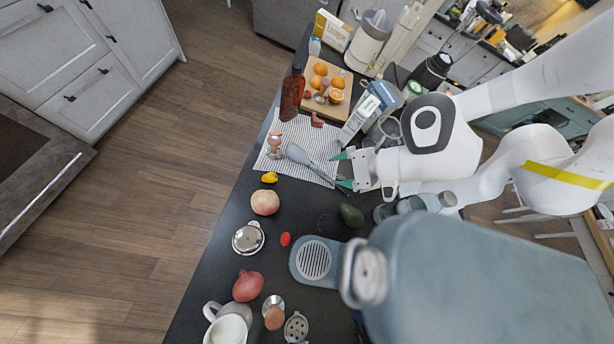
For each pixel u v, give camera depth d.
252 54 2.001
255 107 1.748
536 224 2.505
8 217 0.862
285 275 0.481
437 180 0.331
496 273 0.133
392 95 0.663
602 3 1.599
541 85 0.265
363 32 0.790
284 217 0.537
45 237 0.986
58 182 1.009
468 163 0.287
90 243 1.033
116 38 1.091
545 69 0.254
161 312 1.020
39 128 0.865
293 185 0.585
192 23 1.894
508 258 0.143
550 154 0.399
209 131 1.509
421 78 0.943
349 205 0.566
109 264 1.026
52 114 0.916
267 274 0.468
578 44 0.214
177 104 1.509
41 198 0.916
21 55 0.771
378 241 0.133
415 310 0.103
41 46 0.817
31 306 0.885
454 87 2.320
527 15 1.992
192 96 1.580
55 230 1.008
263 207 0.459
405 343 0.097
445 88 2.354
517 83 0.290
